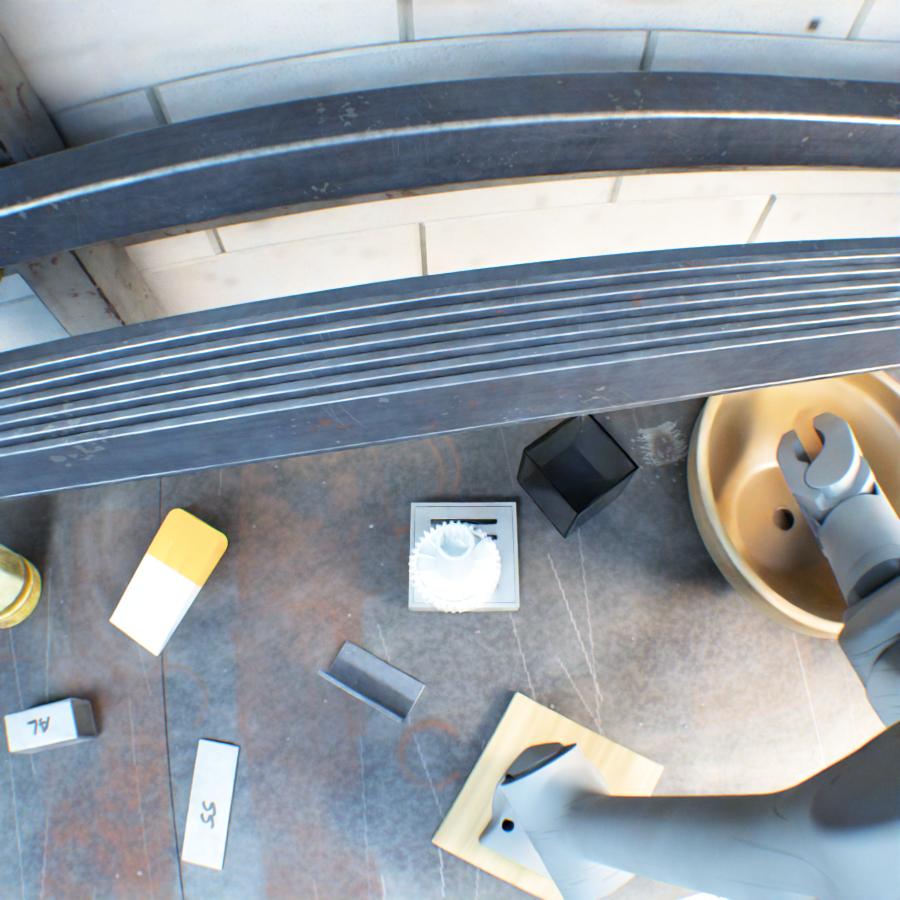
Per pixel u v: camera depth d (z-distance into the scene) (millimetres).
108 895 481
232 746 543
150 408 214
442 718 558
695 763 530
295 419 225
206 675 576
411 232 635
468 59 462
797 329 228
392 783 533
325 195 308
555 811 386
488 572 566
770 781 516
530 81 295
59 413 210
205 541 609
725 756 530
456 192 595
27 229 285
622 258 261
